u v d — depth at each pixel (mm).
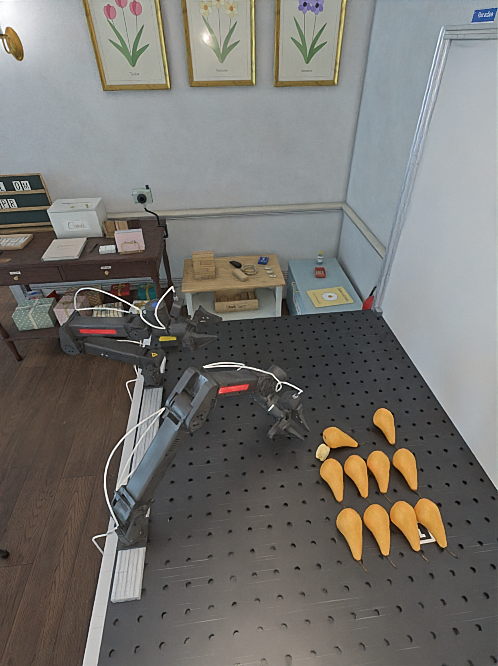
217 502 964
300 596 809
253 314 2803
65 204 2357
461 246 1044
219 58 2107
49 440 2114
